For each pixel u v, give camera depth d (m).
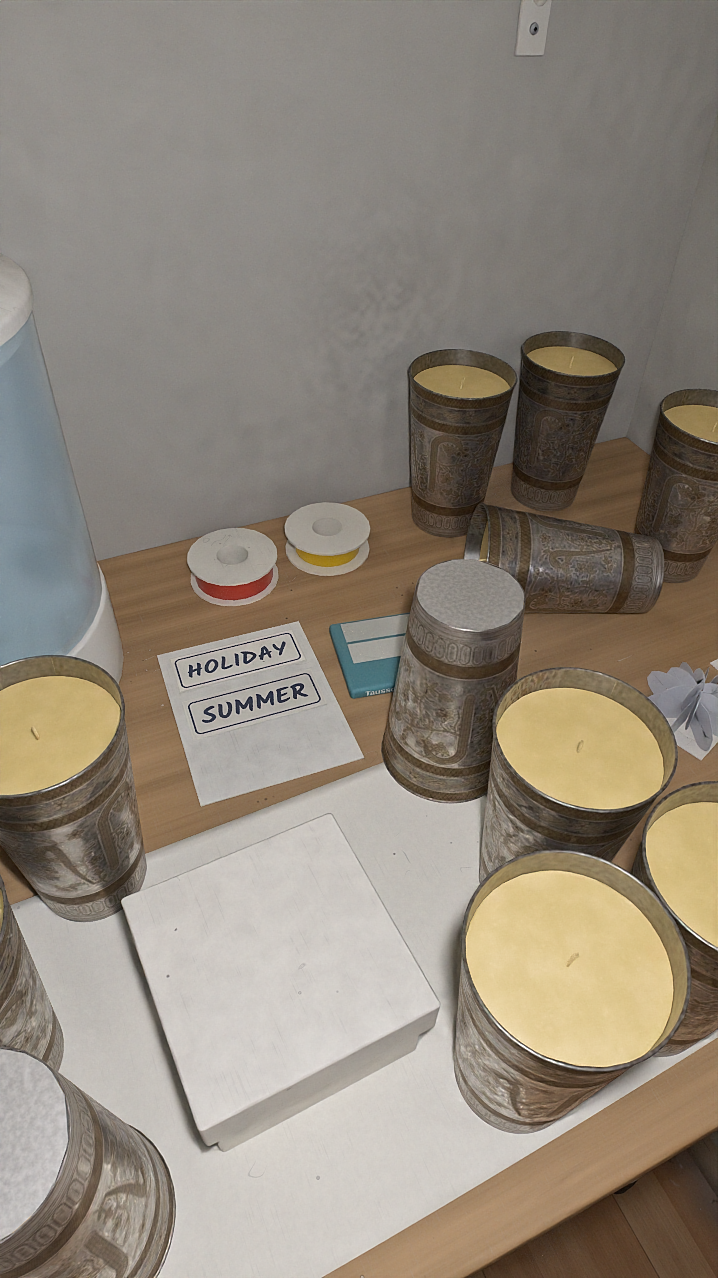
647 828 0.313
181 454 0.599
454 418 0.571
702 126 0.594
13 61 0.401
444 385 0.597
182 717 0.514
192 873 0.369
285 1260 0.315
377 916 0.357
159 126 0.449
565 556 0.547
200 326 0.539
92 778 0.333
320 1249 0.318
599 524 0.679
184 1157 0.340
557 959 0.287
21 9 0.388
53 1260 0.236
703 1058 0.375
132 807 0.384
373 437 0.663
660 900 0.290
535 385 0.613
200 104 0.451
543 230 0.599
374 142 0.505
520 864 0.304
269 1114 0.319
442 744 0.443
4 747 0.347
